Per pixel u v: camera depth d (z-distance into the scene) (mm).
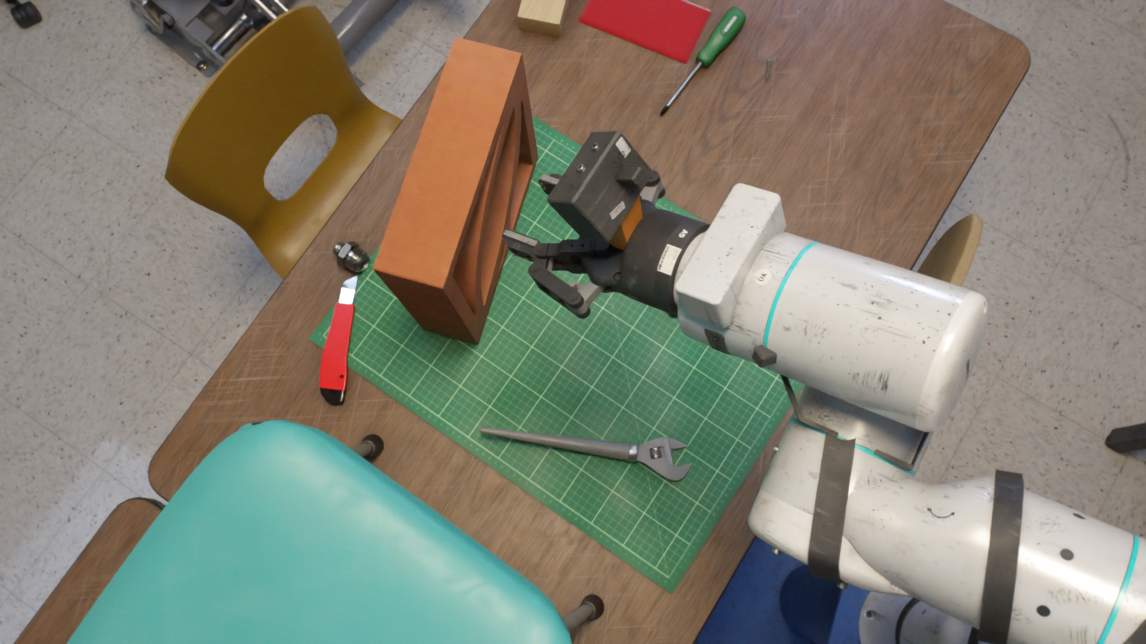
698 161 1297
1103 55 2121
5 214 2111
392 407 1224
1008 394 1936
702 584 1155
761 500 684
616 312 1244
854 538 637
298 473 800
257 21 1872
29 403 1999
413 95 2153
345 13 2047
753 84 1323
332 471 804
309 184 1637
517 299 1253
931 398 556
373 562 783
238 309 2037
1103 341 1958
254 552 787
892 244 1257
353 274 1272
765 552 1861
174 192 2111
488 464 1199
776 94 1318
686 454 1194
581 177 627
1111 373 1940
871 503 635
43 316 2047
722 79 1327
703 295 601
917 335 557
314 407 1227
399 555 785
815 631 1566
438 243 964
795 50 1335
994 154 2070
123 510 1202
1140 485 1882
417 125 1324
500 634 761
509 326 1243
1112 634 559
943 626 1030
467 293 1127
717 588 1154
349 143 1661
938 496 629
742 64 1332
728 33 1315
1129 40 2129
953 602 614
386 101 2151
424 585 777
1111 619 560
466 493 1193
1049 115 2089
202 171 1391
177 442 1221
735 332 628
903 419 583
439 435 1213
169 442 1222
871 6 1348
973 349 577
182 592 781
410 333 1246
